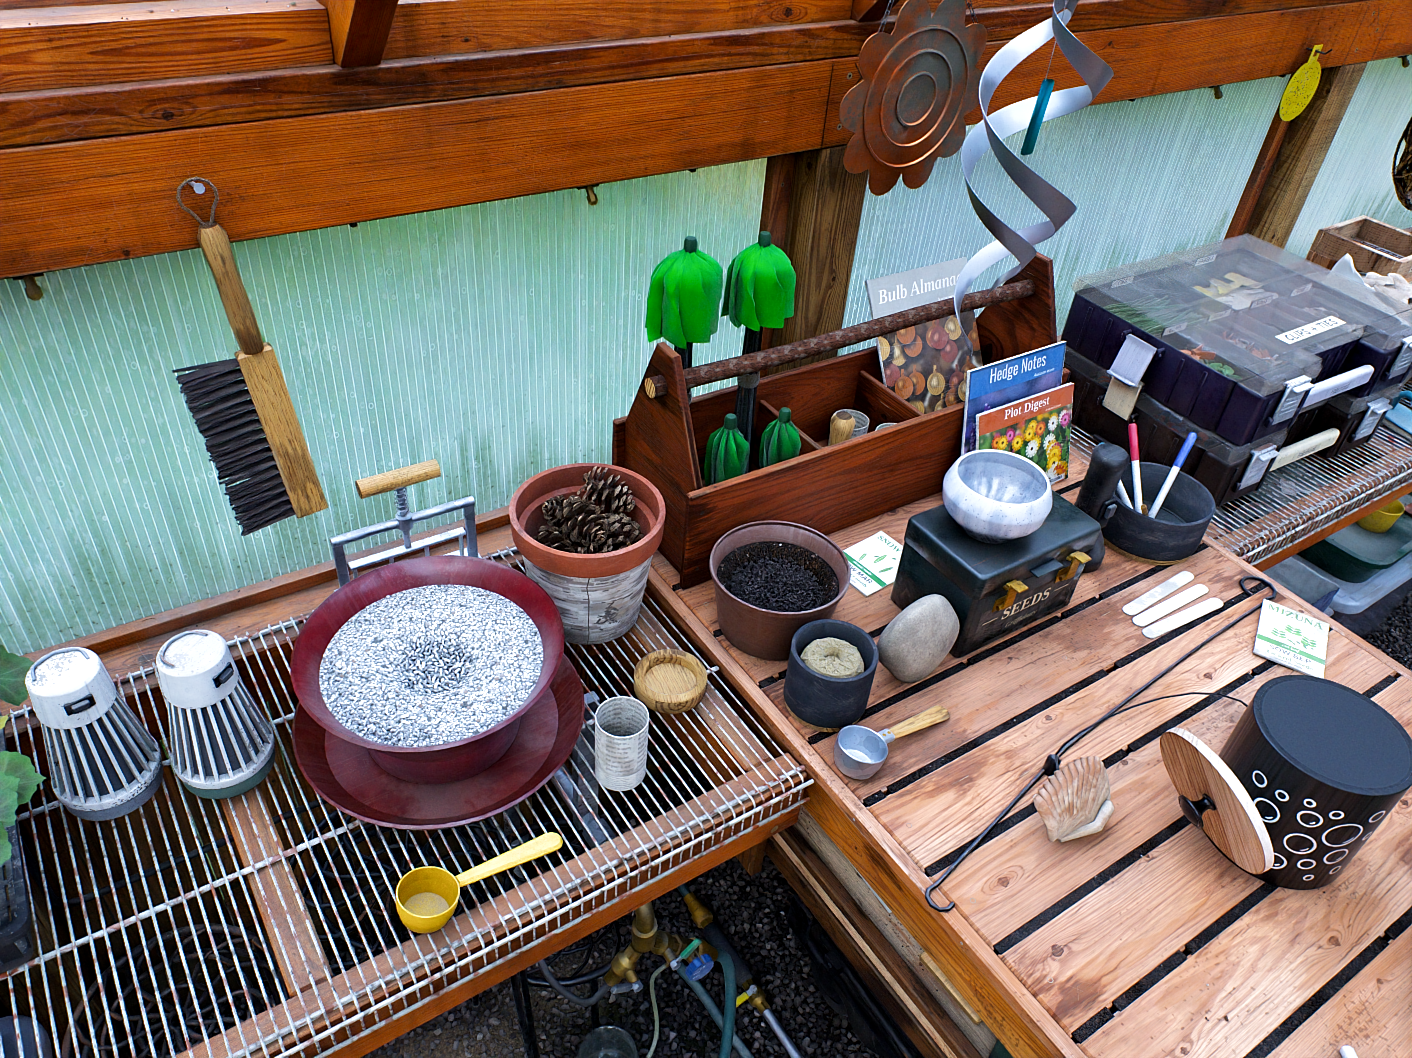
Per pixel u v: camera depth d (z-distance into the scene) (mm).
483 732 960
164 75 875
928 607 1158
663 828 1061
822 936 1657
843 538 1427
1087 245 1851
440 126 1017
